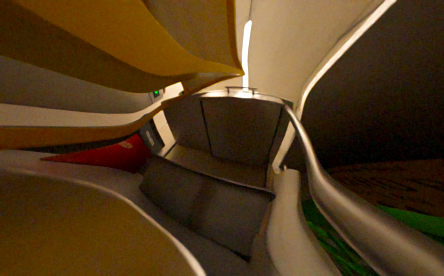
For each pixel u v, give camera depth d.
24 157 0.246
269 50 1.142
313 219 0.240
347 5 0.988
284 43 1.087
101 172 0.184
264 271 0.096
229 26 0.220
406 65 0.268
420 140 0.367
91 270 0.069
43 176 0.146
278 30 1.059
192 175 0.186
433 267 0.072
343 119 0.340
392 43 0.252
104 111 0.381
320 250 0.118
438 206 0.305
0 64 0.321
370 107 0.313
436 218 0.155
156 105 1.222
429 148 0.381
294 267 0.108
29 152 0.322
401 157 0.414
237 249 0.090
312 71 1.161
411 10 0.237
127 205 0.092
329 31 1.031
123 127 0.197
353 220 0.082
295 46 1.083
